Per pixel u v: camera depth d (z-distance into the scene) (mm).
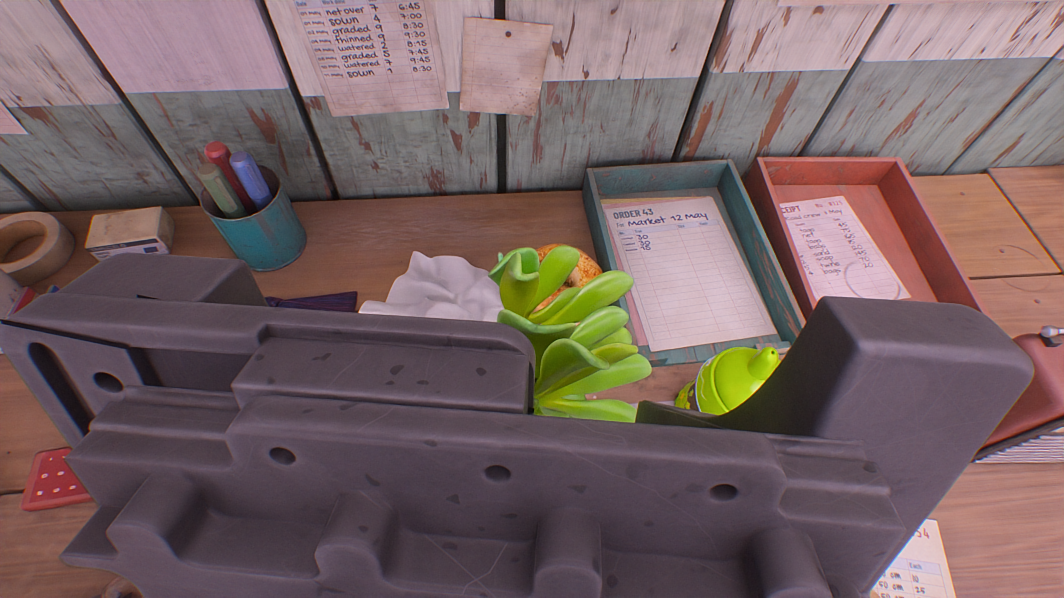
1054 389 385
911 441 66
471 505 51
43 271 560
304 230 607
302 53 492
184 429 55
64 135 545
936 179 685
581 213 637
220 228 526
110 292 64
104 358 61
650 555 54
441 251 601
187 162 588
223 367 63
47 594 413
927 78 574
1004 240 633
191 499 52
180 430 55
